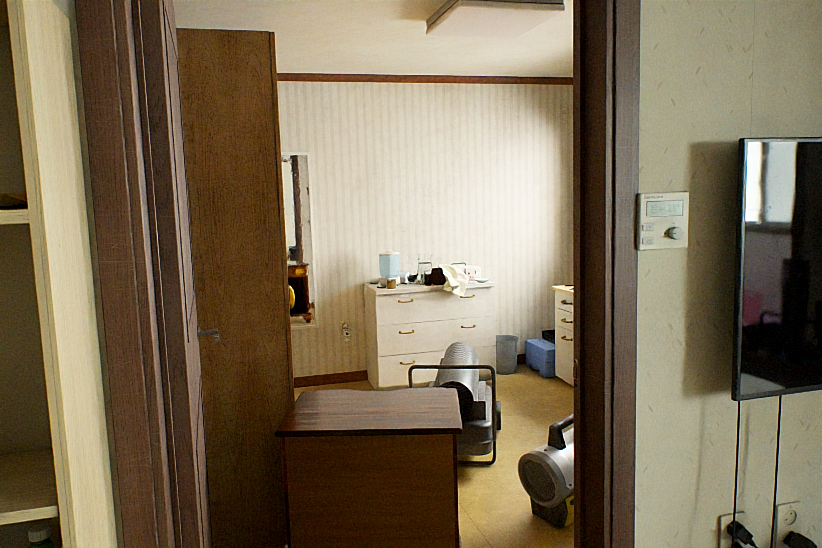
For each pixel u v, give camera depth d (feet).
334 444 6.819
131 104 3.527
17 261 3.431
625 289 4.434
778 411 4.757
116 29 3.468
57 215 2.925
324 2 9.608
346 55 13.284
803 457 5.059
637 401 4.605
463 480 10.508
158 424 3.748
